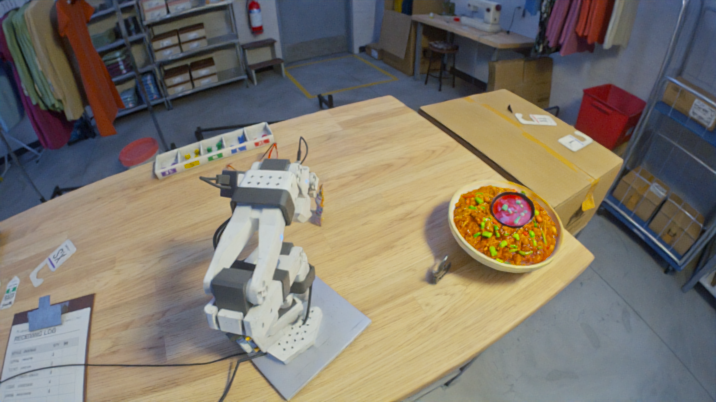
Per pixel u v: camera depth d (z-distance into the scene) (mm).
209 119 2872
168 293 460
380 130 823
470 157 722
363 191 641
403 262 505
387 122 855
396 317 431
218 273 240
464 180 658
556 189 614
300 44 3924
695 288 1209
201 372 365
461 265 494
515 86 2193
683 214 1318
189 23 3036
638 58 1598
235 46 3421
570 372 1049
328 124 855
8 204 2005
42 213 611
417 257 511
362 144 773
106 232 563
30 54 1070
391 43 3462
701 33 1100
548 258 438
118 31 2680
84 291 449
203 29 2845
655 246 1353
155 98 3018
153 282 475
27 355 332
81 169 2355
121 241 545
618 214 1568
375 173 684
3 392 270
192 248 534
